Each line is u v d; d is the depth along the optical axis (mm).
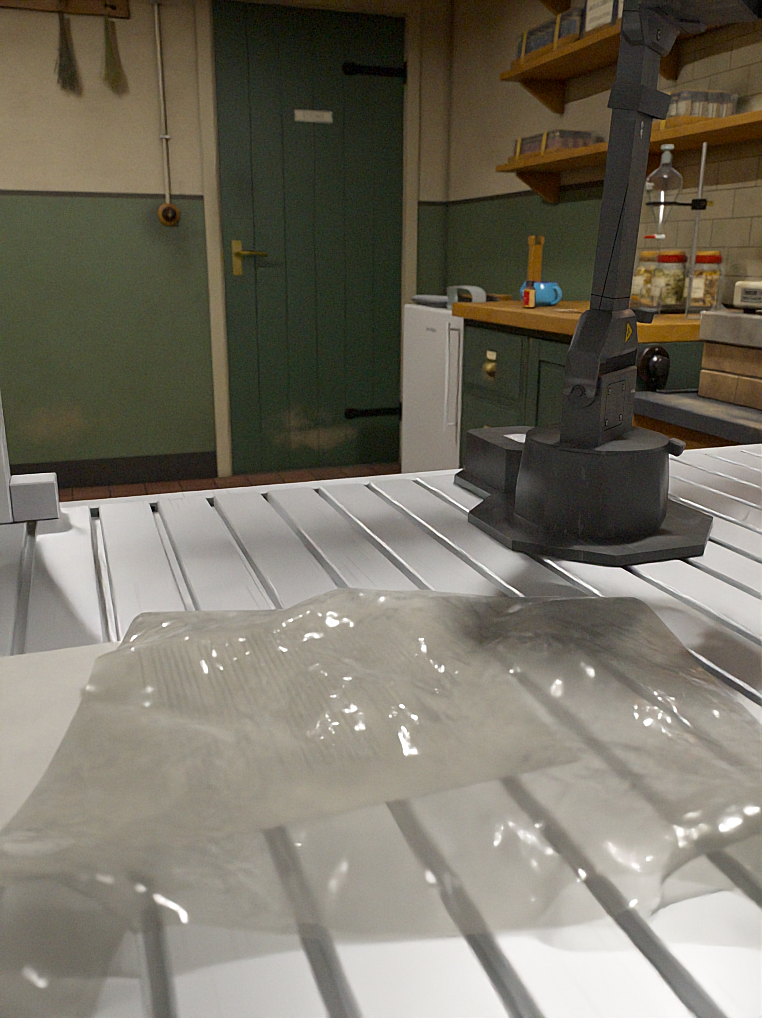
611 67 2755
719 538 739
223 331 3853
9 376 3624
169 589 620
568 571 659
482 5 3544
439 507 825
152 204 3625
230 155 3676
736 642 539
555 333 2078
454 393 2730
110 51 3373
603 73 2799
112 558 682
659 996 281
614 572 658
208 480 3989
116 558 682
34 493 770
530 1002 280
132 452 3877
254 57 3603
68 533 743
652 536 713
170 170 3613
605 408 709
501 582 640
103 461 3845
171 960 294
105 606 619
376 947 300
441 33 3823
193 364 3860
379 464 4305
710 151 2353
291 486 909
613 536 710
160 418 3877
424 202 4004
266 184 3756
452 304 2552
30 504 771
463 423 2636
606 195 680
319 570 659
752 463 1008
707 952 299
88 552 696
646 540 703
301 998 279
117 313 3697
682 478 940
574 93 2966
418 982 286
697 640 542
